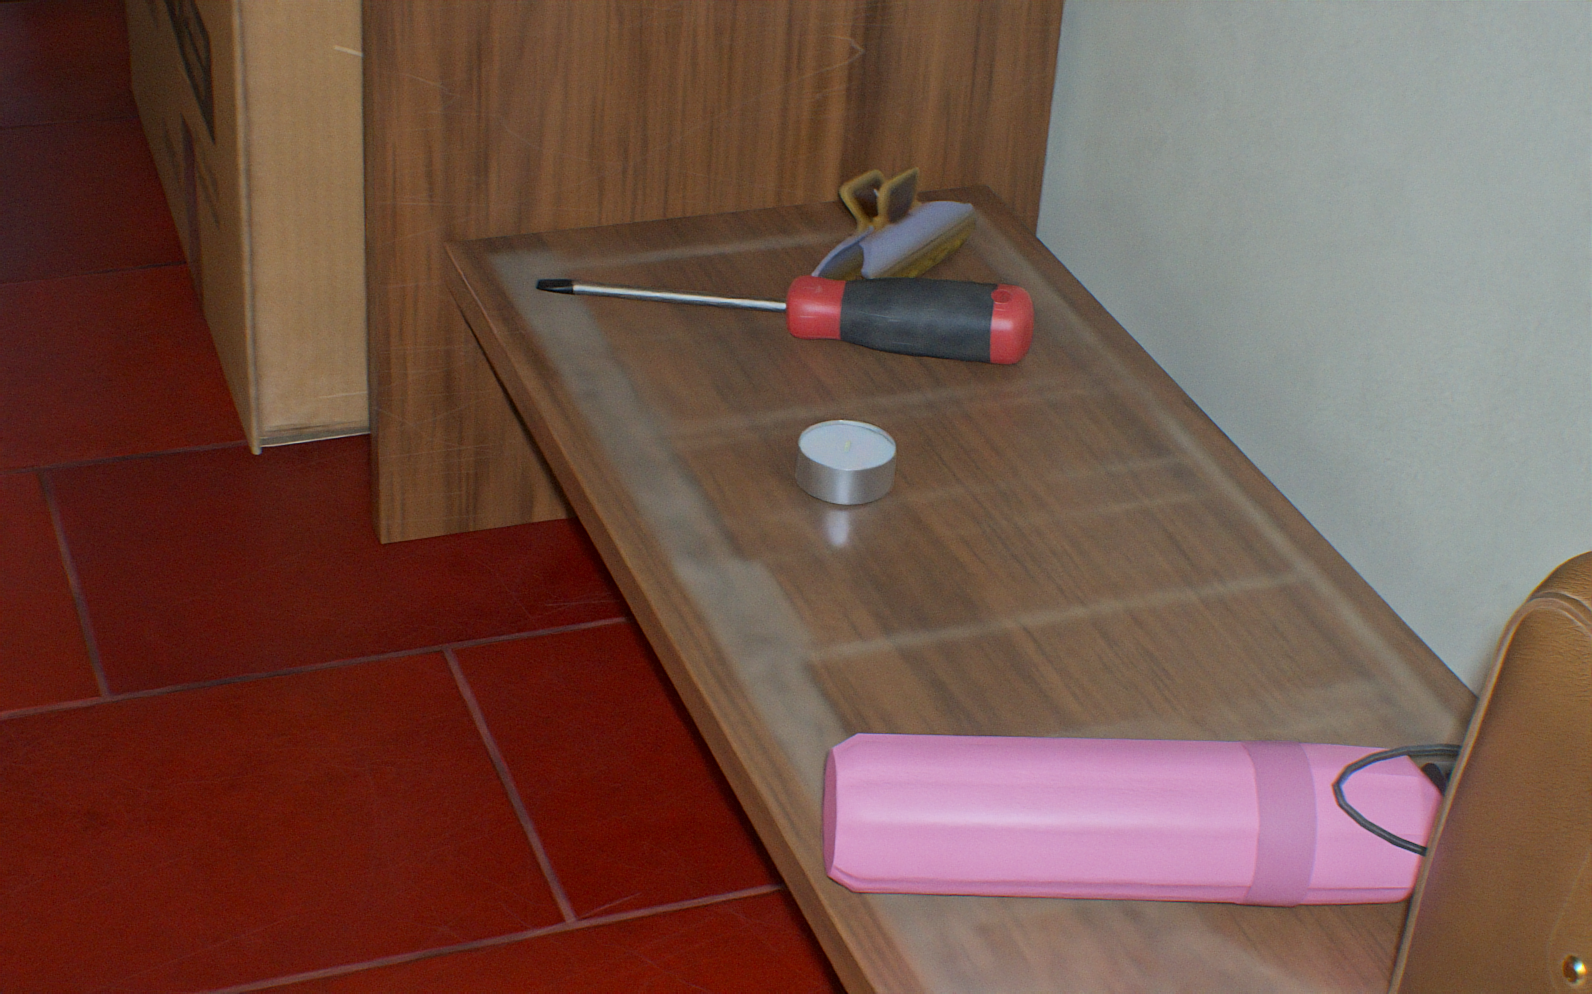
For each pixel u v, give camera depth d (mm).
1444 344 1088
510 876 1148
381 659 1270
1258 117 1198
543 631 1297
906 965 878
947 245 1269
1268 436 1227
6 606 1287
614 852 1165
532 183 1278
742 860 1165
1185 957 889
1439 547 1111
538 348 1198
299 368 1399
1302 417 1197
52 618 1282
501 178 1271
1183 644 1038
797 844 925
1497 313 1052
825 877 912
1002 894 891
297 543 1346
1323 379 1177
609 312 1229
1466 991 747
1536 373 1034
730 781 977
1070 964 883
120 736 1210
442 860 1153
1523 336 1039
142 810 1169
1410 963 784
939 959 881
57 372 1470
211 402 1453
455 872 1148
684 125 1290
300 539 1350
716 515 1094
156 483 1384
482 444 1340
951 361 1211
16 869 1132
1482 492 1077
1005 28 1323
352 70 1326
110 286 1553
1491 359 1060
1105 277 1354
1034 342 1230
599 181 1289
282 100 1322
